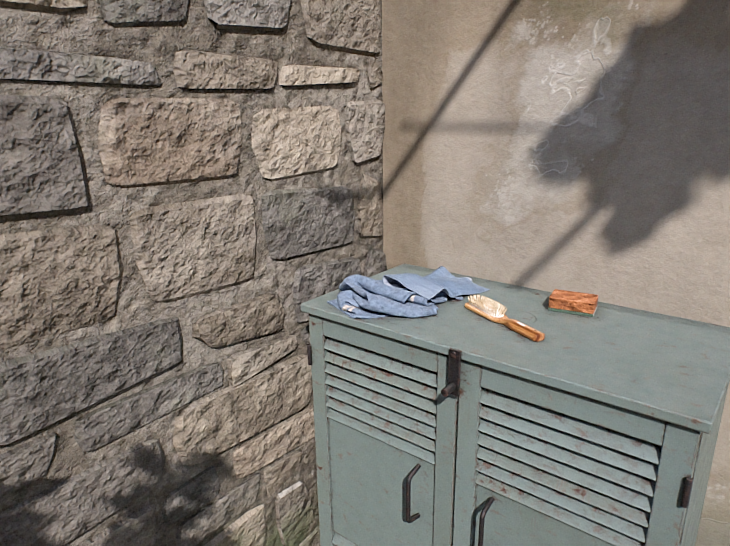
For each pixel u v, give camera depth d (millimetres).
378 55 1453
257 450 1351
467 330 1099
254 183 1207
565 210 1260
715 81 1024
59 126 868
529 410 975
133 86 960
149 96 986
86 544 1041
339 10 1296
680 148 1086
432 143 1435
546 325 1117
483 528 1046
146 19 950
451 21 1320
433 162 1448
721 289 1102
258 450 1354
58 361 935
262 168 1211
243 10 1092
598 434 903
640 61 1092
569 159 1226
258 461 1361
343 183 1436
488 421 1042
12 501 927
